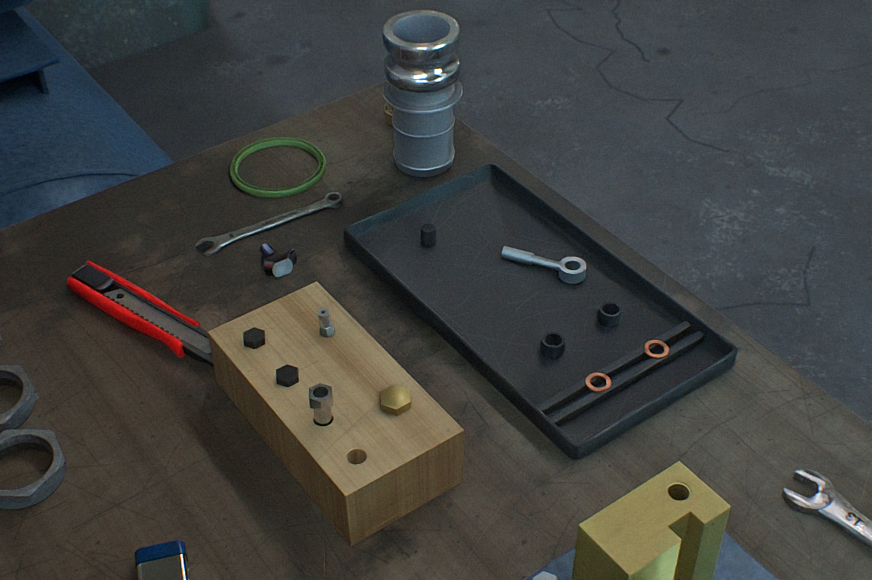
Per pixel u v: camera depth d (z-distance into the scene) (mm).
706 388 754
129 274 846
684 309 787
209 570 656
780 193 2390
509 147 2524
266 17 2963
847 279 2191
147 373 771
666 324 795
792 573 649
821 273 2204
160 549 653
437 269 841
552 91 2688
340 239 872
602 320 790
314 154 950
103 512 687
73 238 877
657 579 577
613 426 711
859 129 2558
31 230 885
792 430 727
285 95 2690
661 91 2682
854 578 646
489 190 910
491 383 756
